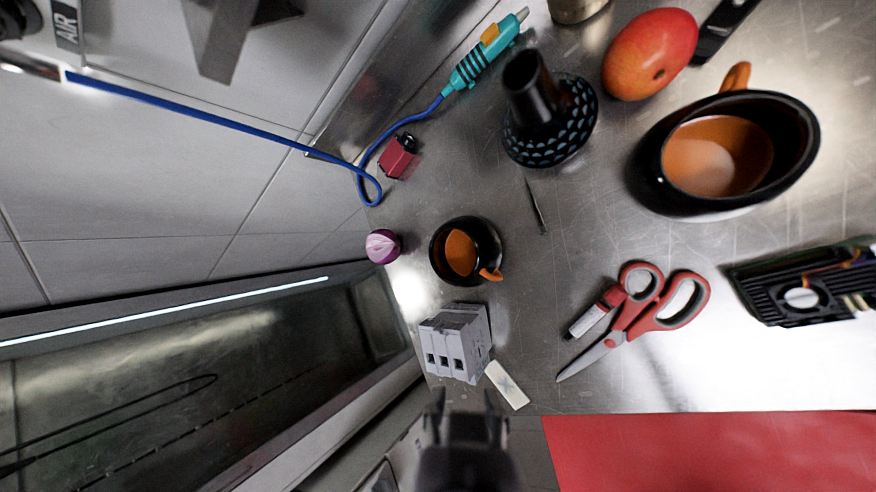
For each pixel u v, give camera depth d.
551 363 0.332
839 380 0.202
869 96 0.185
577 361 0.308
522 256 0.343
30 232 0.403
